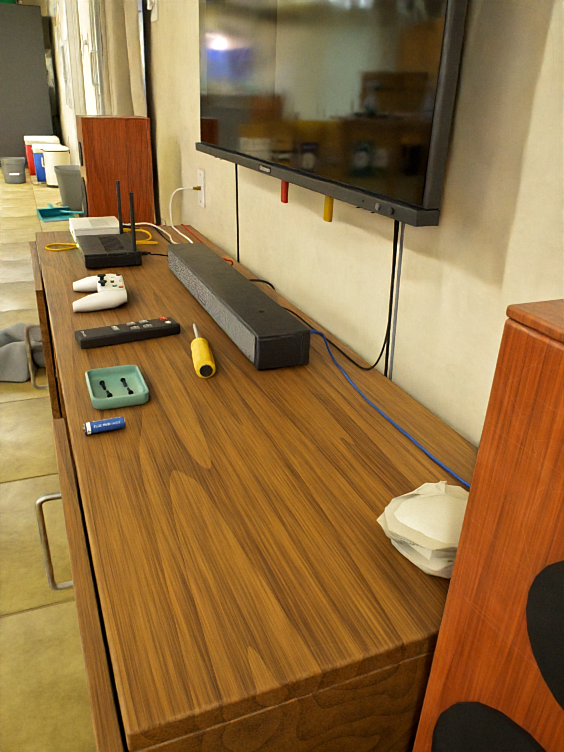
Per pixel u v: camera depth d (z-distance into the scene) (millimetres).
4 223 4299
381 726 502
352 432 754
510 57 678
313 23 866
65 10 5201
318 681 442
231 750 438
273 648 455
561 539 256
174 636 462
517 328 265
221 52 1251
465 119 761
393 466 687
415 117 675
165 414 779
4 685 985
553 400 251
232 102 1229
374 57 734
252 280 1292
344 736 487
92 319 1088
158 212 2608
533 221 680
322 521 594
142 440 720
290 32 939
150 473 659
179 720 402
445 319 854
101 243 1473
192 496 624
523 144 678
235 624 475
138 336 998
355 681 460
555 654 262
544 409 256
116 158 1971
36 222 4360
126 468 666
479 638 319
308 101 914
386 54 710
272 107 1043
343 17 788
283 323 929
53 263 1423
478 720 320
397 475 671
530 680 285
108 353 951
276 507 612
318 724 465
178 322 1088
